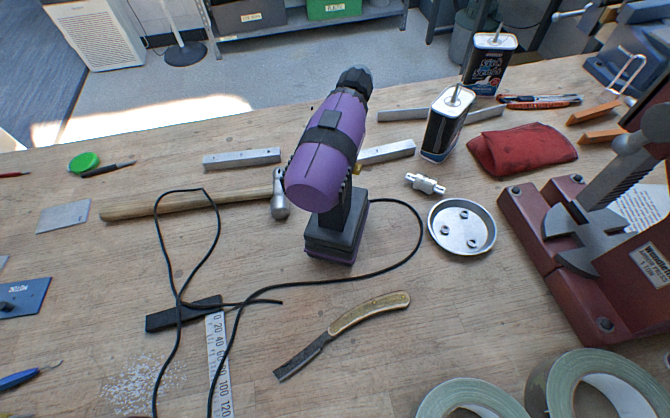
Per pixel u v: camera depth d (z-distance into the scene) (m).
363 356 0.395
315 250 0.442
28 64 2.532
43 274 0.481
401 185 0.540
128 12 2.339
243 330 0.420
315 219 0.431
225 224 0.515
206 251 0.489
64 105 2.203
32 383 0.397
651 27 0.609
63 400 0.385
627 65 0.570
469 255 0.462
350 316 0.411
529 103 0.624
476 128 0.607
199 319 0.431
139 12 2.353
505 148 0.520
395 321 0.416
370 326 0.414
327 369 0.388
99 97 2.234
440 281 0.443
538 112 0.623
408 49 2.369
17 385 0.397
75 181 0.585
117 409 0.376
